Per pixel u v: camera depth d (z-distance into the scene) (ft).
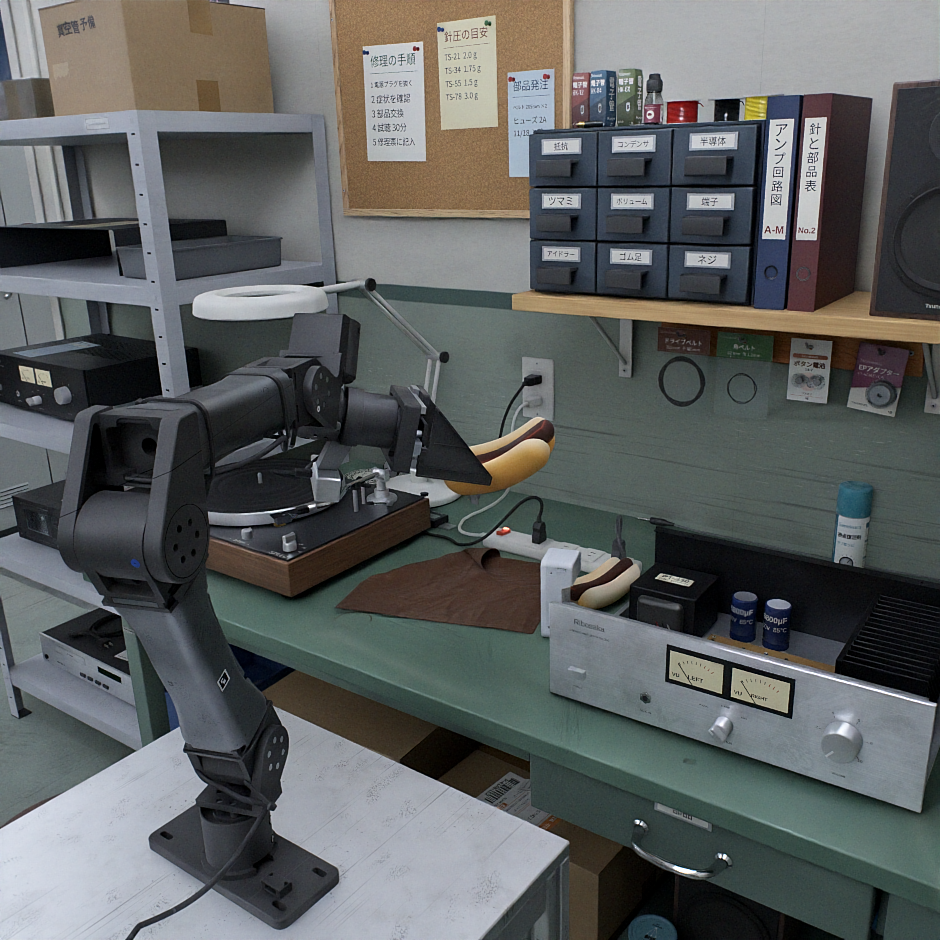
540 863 2.821
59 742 7.975
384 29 5.823
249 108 6.127
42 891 2.768
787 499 5.217
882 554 4.995
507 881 2.755
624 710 3.670
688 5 4.799
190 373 7.399
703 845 3.422
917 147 3.677
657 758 3.471
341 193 6.477
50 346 7.633
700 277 4.268
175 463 2.154
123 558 2.156
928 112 3.622
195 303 4.710
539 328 5.848
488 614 4.587
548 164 4.554
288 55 6.413
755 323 4.183
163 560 2.134
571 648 3.734
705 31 4.785
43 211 8.559
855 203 4.381
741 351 4.975
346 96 6.136
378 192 6.200
